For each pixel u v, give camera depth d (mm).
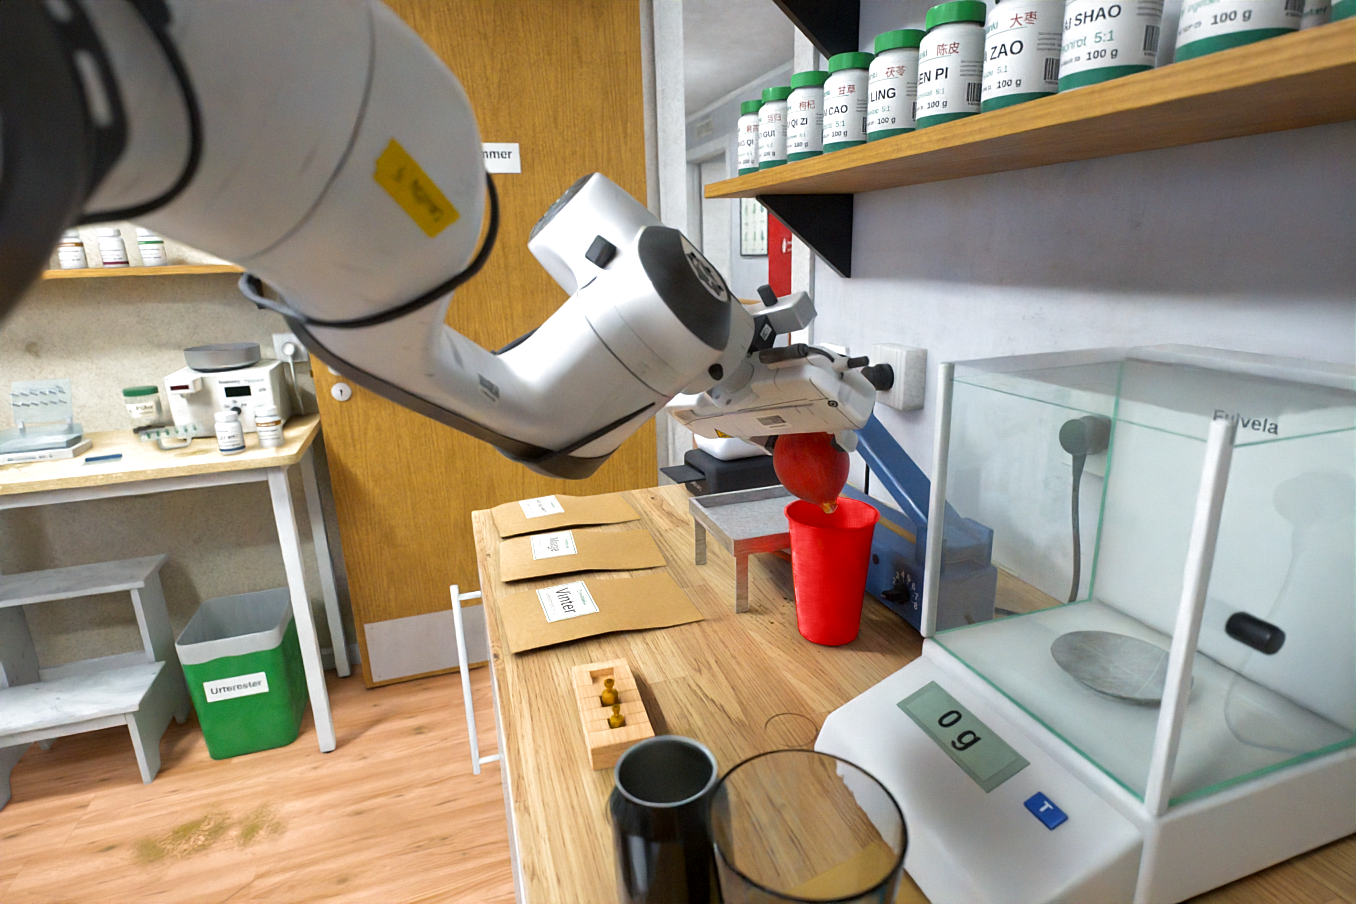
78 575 1942
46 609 2081
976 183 867
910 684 565
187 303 2004
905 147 644
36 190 127
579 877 472
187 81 182
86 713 1760
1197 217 622
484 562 957
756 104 1038
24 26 126
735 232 5603
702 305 439
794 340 1336
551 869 478
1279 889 448
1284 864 465
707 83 4984
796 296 610
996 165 749
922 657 584
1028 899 399
